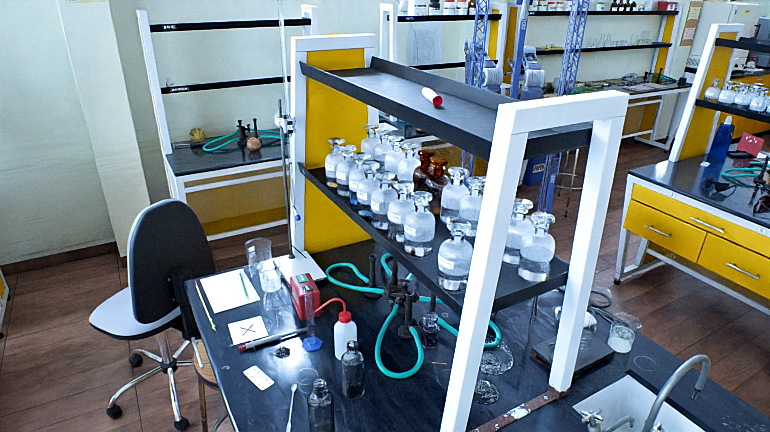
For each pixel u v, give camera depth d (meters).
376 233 1.234
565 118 0.807
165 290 1.883
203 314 1.512
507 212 0.832
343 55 1.598
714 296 3.026
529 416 1.182
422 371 1.313
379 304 1.577
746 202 2.355
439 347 1.399
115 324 1.920
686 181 2.586
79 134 2.974
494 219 0.824
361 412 1.186
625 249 2.990
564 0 4.464
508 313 1.545
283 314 1.521
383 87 1.361
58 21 2.689
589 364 1.313
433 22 3.884
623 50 5.150
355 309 1.551
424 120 0.987
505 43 4.247
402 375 1.281
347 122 1.707
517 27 4.086
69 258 3.237
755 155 2.970
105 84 2.725
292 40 1.511
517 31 4.095
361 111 1.716
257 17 3.217
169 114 3.192
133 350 2.363
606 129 0.887
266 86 3.436
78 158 3.025
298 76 1.545
